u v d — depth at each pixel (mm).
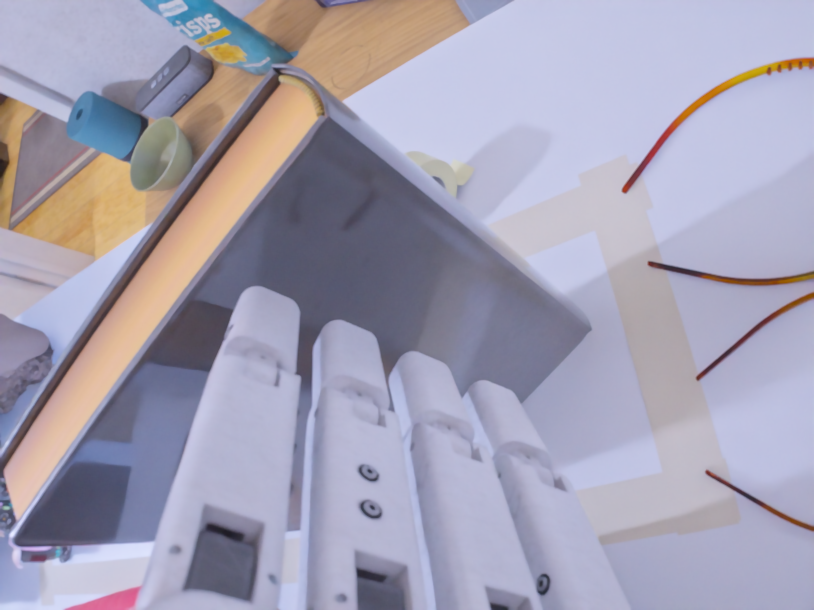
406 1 911
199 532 68
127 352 155
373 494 88
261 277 154
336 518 81
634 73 347
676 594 275
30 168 2853
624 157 340
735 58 315
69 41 1145
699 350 296
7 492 516
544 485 115
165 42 1203
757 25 311
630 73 349
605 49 361
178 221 157
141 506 188
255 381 98
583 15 375
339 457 93
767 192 293
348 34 966
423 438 114
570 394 328
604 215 339
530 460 128
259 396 95
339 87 948
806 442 259
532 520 106
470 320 236
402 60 886
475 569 85
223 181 151
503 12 411
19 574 609
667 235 317
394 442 103
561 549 99
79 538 179
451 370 255
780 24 304
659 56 340
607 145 347
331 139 138
